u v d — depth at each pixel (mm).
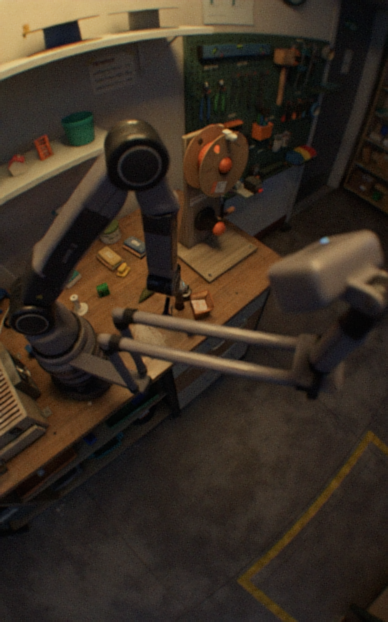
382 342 1806
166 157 321
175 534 1252
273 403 1623
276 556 1163
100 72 687
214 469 1436
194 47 781
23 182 622
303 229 2425
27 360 827
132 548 1209
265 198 1944
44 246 411
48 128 723
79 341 614
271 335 330
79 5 474
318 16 930
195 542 1227
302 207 2599
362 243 199
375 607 805
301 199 2659
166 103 929
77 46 430
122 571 1137
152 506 1333
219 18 737
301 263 200
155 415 1451
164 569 1149
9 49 466
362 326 204
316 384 279
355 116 2092
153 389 1147
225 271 983
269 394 1653
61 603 1002
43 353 587
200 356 329
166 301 643
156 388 1155
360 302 190
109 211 372
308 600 1000
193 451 1492
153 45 713
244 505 1325
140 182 339
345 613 912
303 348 306
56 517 1280
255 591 1062
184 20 687
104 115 815
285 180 1958
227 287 959
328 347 249
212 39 788
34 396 744
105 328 885
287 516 1276
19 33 446
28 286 433
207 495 1361
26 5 388
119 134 302
